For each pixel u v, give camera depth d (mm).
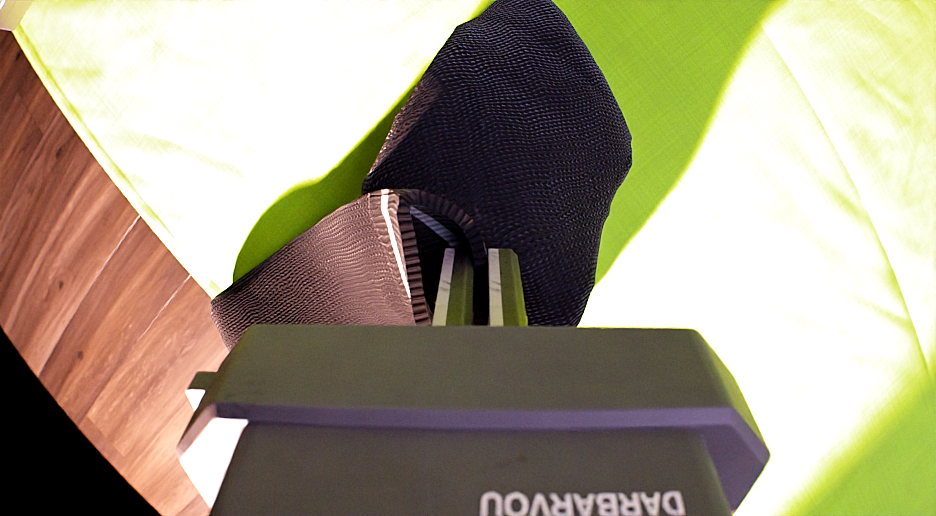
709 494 69
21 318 972
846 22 194
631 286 237
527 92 170
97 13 186
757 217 227
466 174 163
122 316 978
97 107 202
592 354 90
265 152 215
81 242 922
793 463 271
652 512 67
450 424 79
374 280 183
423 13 198
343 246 187
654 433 79
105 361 1010
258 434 77
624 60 205
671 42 202
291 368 86
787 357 250
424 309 142
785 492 278
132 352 1004
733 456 86
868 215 226
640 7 197
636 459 75
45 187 878
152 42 194
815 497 281
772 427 263
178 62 199
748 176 221
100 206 900
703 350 92
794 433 265
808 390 256
